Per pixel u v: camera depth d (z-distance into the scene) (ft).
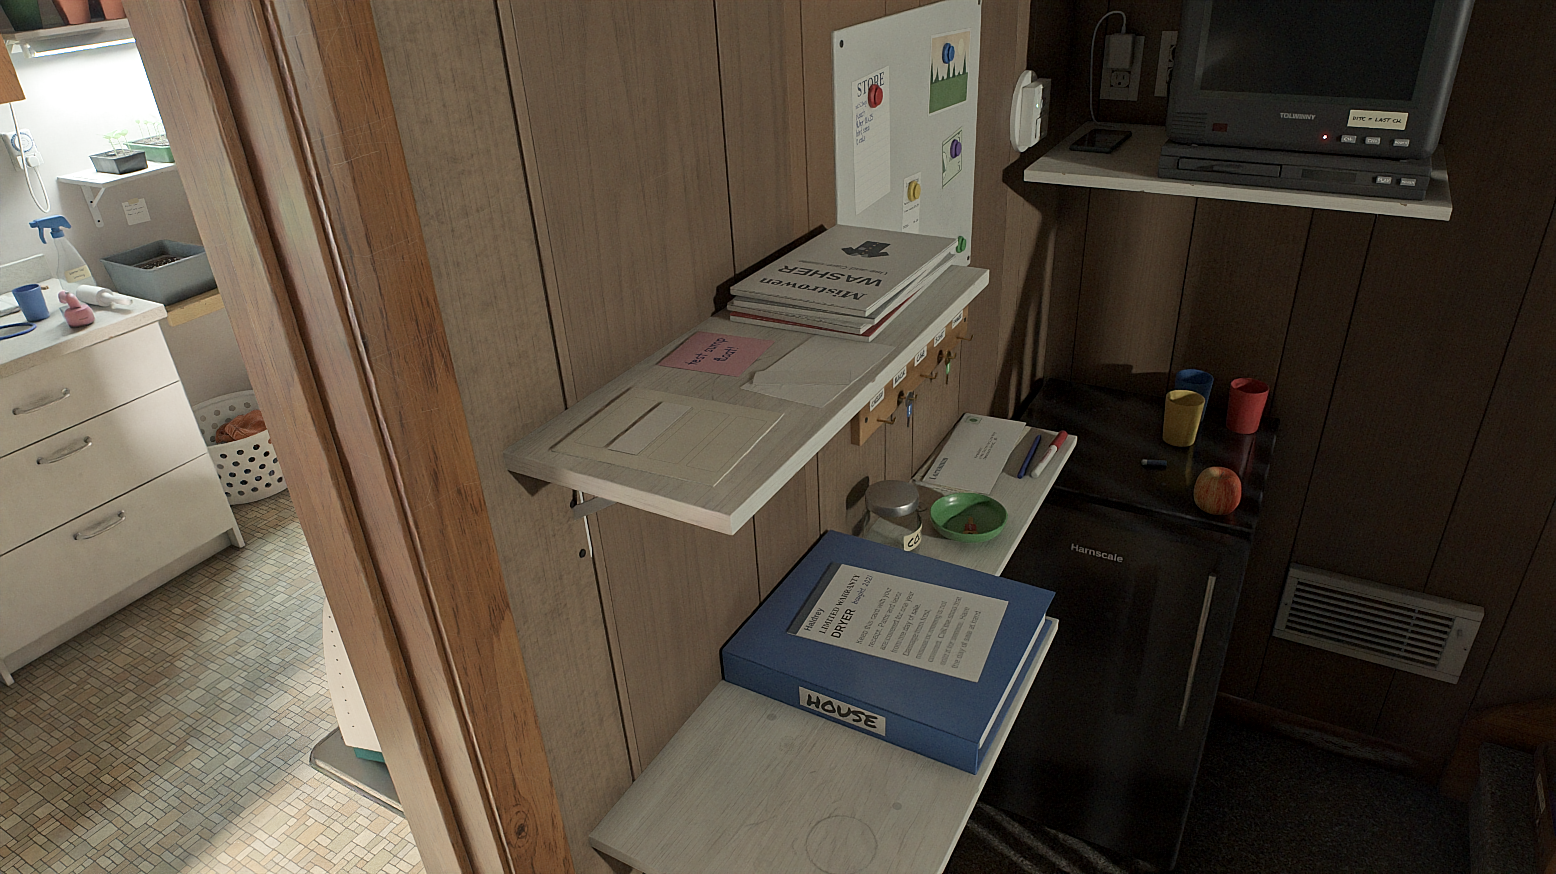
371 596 2.241
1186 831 6.760
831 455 4.018
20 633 8.592
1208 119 4.614
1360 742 7.124
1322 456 6.350
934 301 3.016
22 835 7.165
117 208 10.444
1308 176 4.519
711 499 2.079
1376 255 5.664
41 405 8.259
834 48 3.305
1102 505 5.518
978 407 5.776
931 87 4.107
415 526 2.096
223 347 11.838
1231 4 4.348
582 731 2.842
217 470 10.893
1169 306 6.406
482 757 2.445
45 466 8.507
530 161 2.195
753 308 2.912
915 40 3.868
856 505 4.378
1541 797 5.687
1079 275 6.614
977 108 4.708
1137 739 5.964
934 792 3.068
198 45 1.653
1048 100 5.377
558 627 2.640
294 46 1.626
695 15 2.614
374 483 2.066
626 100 2.439
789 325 2.856
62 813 7.338
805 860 2.872
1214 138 4.644
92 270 10.352
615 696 2.959
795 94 3.164
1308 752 7.310
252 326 2.025
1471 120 5.142
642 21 2.430
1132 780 6.132
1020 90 5.149
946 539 4.487
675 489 2.122
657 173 2.612
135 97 10.366
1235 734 7.507
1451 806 6.807
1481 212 5.307
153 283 9.901
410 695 2.413
